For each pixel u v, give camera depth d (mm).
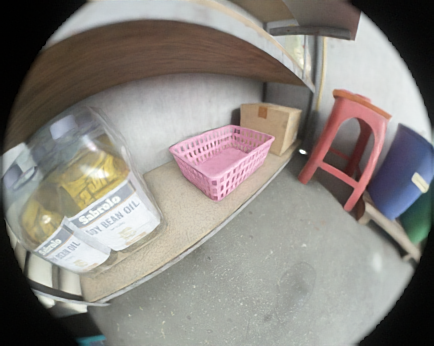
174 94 382
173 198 348
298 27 100
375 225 211
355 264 154
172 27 60
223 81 487
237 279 237
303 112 597
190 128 521
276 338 80
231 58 211
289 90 583
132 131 346
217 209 313
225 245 320
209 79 436
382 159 246
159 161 493
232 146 604
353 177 467
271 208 413
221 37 102
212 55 186
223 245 320
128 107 291
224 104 576
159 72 256
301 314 117
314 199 418
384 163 186
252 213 404
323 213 355
